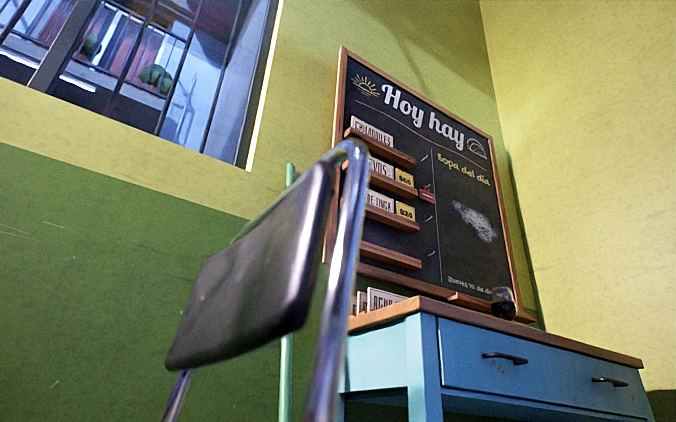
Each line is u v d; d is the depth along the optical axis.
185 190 0.993
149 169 0.963
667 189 1.414
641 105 1.581
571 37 1.965
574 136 1.775
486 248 1.592
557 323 1.578
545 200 1.792
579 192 1.672
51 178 0.840
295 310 0.297
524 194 1.895
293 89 1.357
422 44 2.017
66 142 0.884
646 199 1.457
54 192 0.832
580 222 1.628
